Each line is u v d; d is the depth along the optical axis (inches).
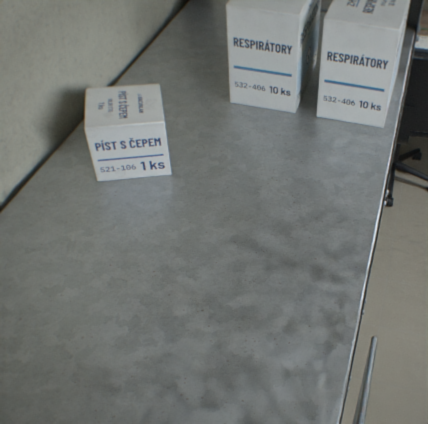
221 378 19.45
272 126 29.95
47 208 24.80
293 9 27.61
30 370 19.29
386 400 94.87
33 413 18.23
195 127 29.54
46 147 28.02
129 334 20.50
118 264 22.77
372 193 26.60
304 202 25.92
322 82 29.35
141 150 25.54
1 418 18.06
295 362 20.04
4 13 23.44
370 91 29.10
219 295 21.94
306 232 24.58
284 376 19.63
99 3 30.22
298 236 24.38
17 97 25.21
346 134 29.79
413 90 108.33
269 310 21.56
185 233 24.17
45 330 20.43
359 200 26.21
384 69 28.14
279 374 19.67
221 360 19.94
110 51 32.25
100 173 25.89
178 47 35.33
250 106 31.16
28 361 19.53
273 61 29.13
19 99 25.37
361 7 28.16
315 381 19.55
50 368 19.38
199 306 21.53
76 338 20.27
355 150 28.86
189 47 35.40
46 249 23.14
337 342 20.71
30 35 25.28
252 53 29.06
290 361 20.06
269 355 20.18
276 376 19.61
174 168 27.13
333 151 28.71
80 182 26.09
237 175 27.01
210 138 28.94
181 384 19.21
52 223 24.18
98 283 22.05
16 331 20.34
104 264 22.74
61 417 18.19
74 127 30.12
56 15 26.83
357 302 22.05
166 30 36.81
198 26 37.43
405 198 130.87
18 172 26.27
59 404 18.49
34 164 27.34
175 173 26.88
